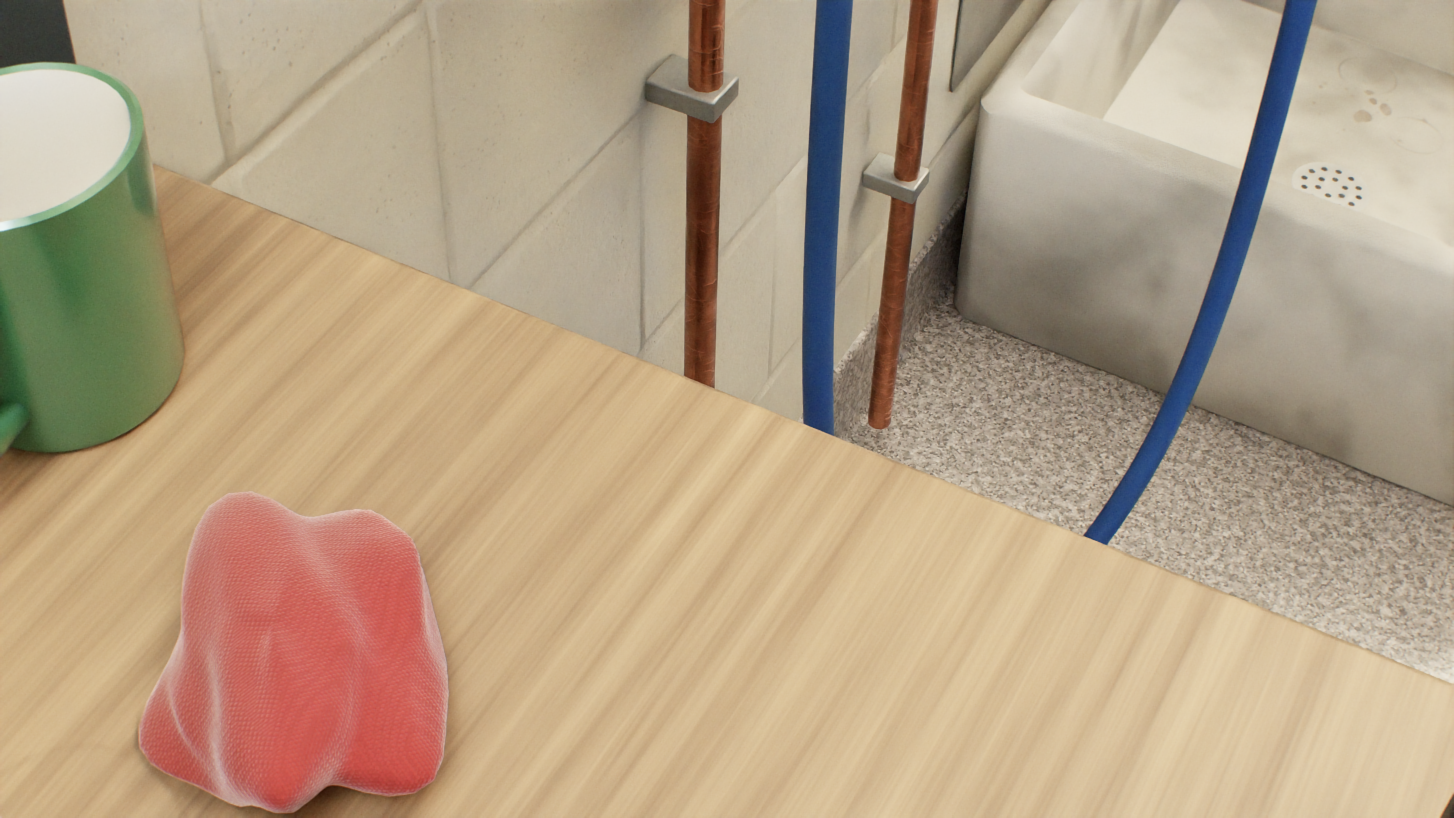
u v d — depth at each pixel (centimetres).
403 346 63.4
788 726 53.4
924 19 151.3
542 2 103.4
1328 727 53.6
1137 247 181.1
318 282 65.4
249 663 50.1
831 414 107.9
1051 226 184.6
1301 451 186.3
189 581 53.2
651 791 51.7
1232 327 181.4
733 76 118.7
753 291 150.5
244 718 49.0
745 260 146.4
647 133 122.1
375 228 96.4
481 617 55.7
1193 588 57.2
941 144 183.2
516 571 56.9
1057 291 189.4
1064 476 183.2
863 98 157.6
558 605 56.1
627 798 51.6
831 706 53.9
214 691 50.4
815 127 93.6
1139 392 191.3
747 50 131.9
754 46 132.8
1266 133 108.0
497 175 106.1
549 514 58.5
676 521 58.5
